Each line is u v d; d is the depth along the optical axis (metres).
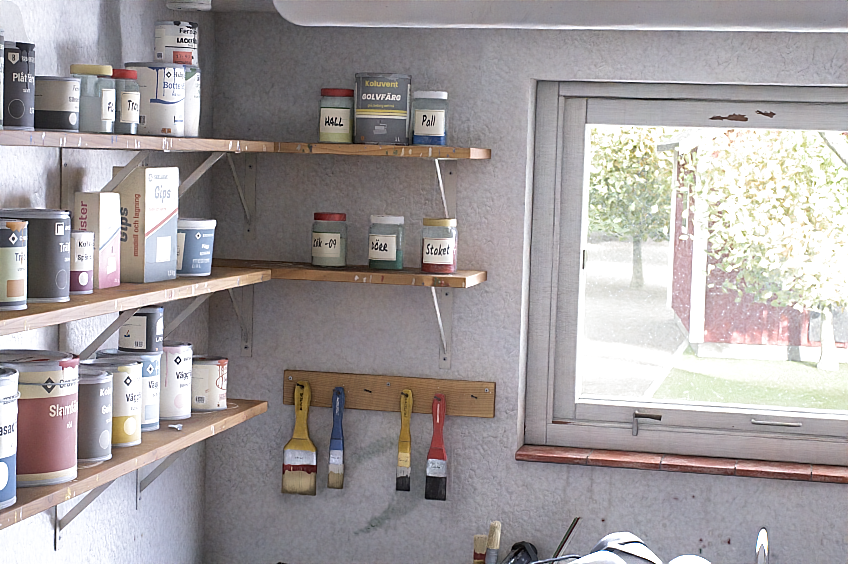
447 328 3.371
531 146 3.366
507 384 3.356
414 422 3.403
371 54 3.372
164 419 2.947
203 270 2.974
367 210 3.395
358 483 3.438
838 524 3.231
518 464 3.361
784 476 3.225
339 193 3.406
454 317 3.370
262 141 3.114
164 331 3.123
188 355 2.973
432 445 3.357
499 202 3.335
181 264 2.948
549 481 3.350
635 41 3.255
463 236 3.355
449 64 3.338
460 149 3.131
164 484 3.287
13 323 2.169
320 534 3.463
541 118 3.391
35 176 2.680
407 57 3.356
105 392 2.547
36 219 2.376
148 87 2.793
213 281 2.890
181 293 2.745
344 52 3.384
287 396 3.437
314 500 3.461
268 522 3.487
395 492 3.422
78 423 2.522
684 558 2.691
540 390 3.428
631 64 3.259
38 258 2.382
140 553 3.183
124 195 2.783
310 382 3.424
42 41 2.681
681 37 3.235
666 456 3.349
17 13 2.588
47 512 2.781
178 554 3.380
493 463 3.373
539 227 3.406
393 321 3.399
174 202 2.872
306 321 3.439
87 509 2.936
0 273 2.252
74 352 2.854
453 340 3.374
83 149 2.851
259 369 3.469
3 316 2.187
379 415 3.418
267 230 3.445
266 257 3.449
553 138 3.388
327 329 3.431
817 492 3.235
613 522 3.327
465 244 3.356
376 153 3.167
